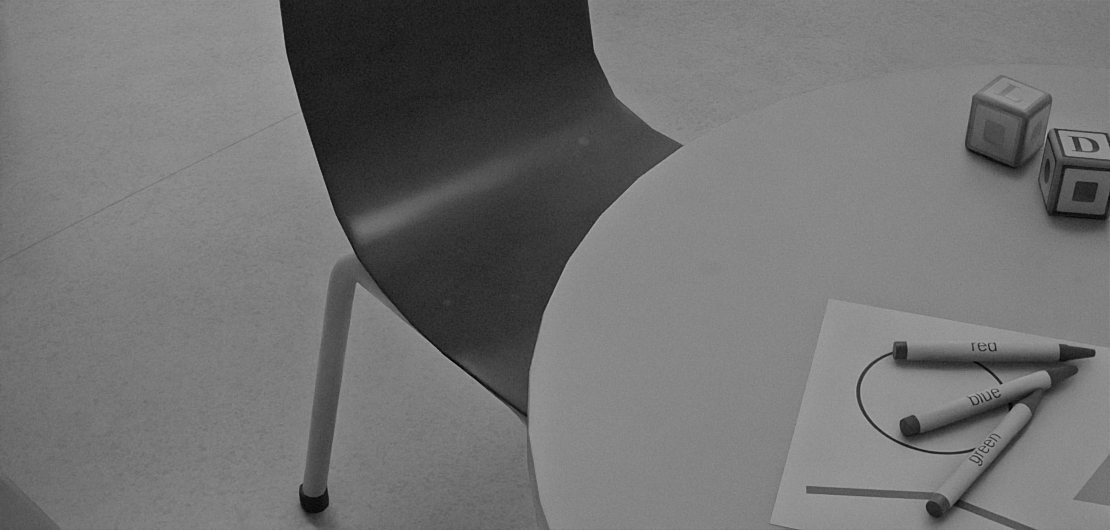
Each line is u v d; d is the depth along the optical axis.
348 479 1.236
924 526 0.542
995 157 0.761
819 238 0.699
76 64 1.849
